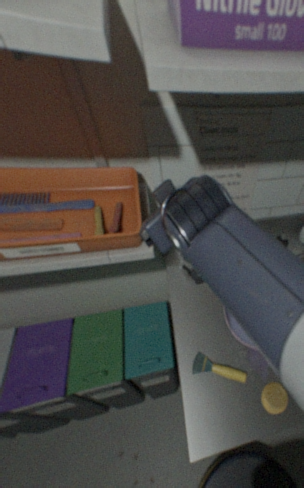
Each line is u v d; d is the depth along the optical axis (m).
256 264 0.156
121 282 0.926
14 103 0.455
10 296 0.839
